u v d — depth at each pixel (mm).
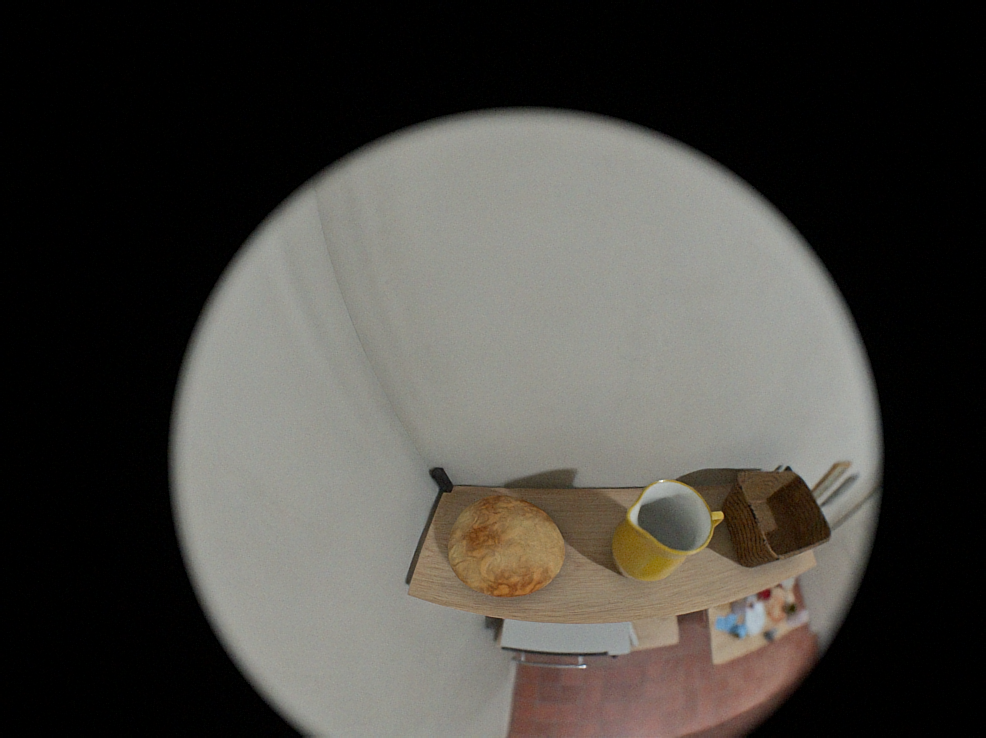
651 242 112
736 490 248
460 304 186
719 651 507
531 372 244
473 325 204
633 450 318
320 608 138
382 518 278
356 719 92
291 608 102
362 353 223
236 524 70
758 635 457
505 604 257
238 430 77
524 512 298
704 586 218
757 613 538
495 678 709
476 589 241
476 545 254
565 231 121
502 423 309
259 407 96
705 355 184
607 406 266
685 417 255
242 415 79
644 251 121
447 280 165
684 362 198
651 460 329
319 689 79
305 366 142
